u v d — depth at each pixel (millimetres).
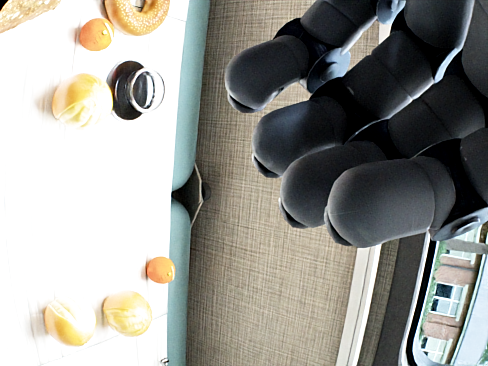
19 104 379
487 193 54
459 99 68
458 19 68
